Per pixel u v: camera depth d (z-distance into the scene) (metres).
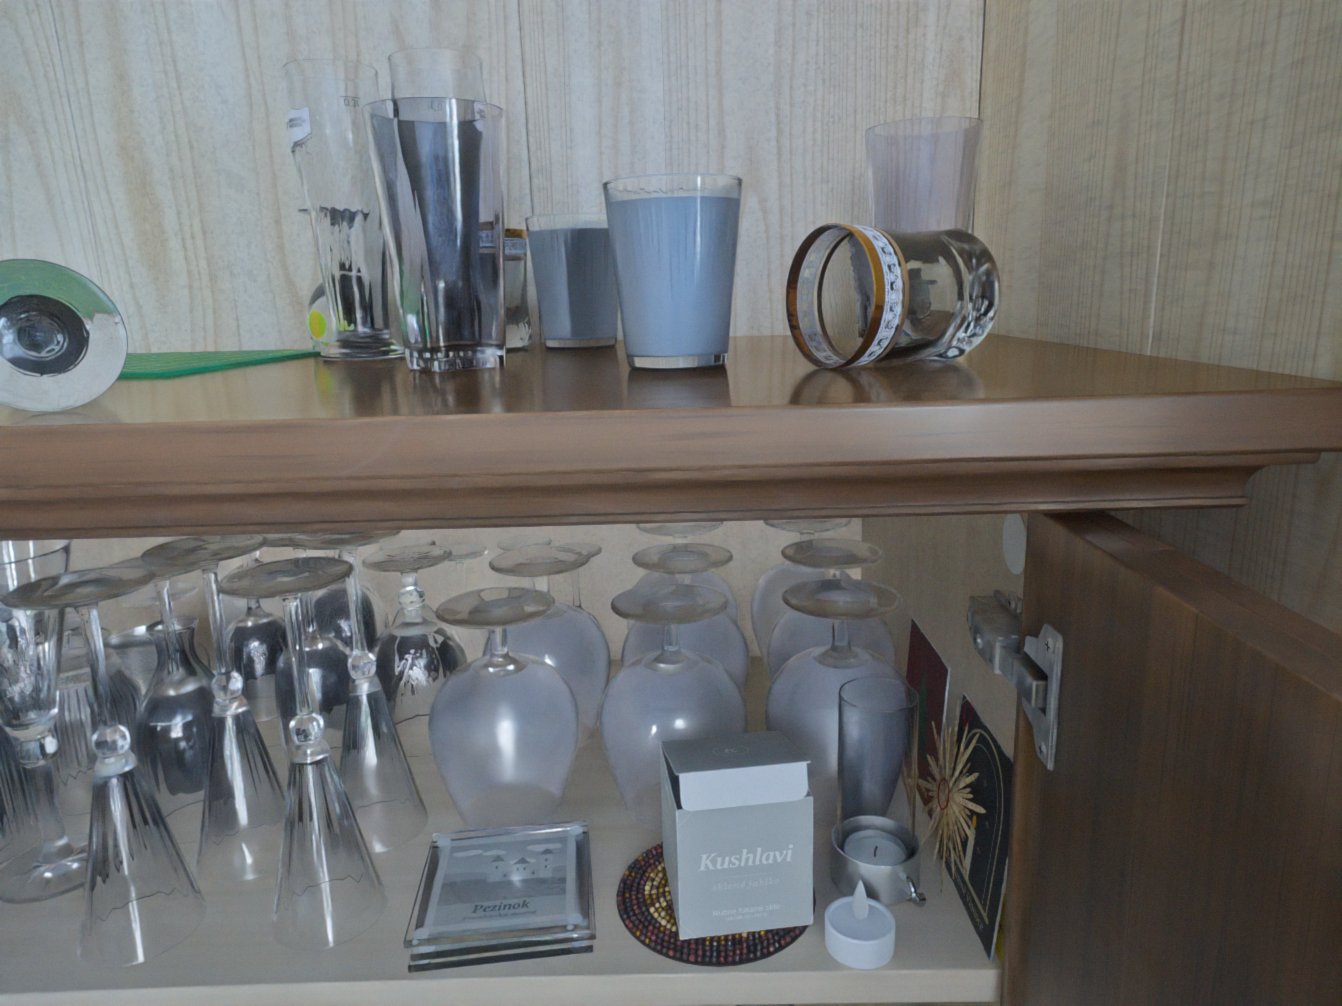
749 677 0.849
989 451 0.349
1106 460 0.355
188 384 0.512
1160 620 0.297
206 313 0.858
